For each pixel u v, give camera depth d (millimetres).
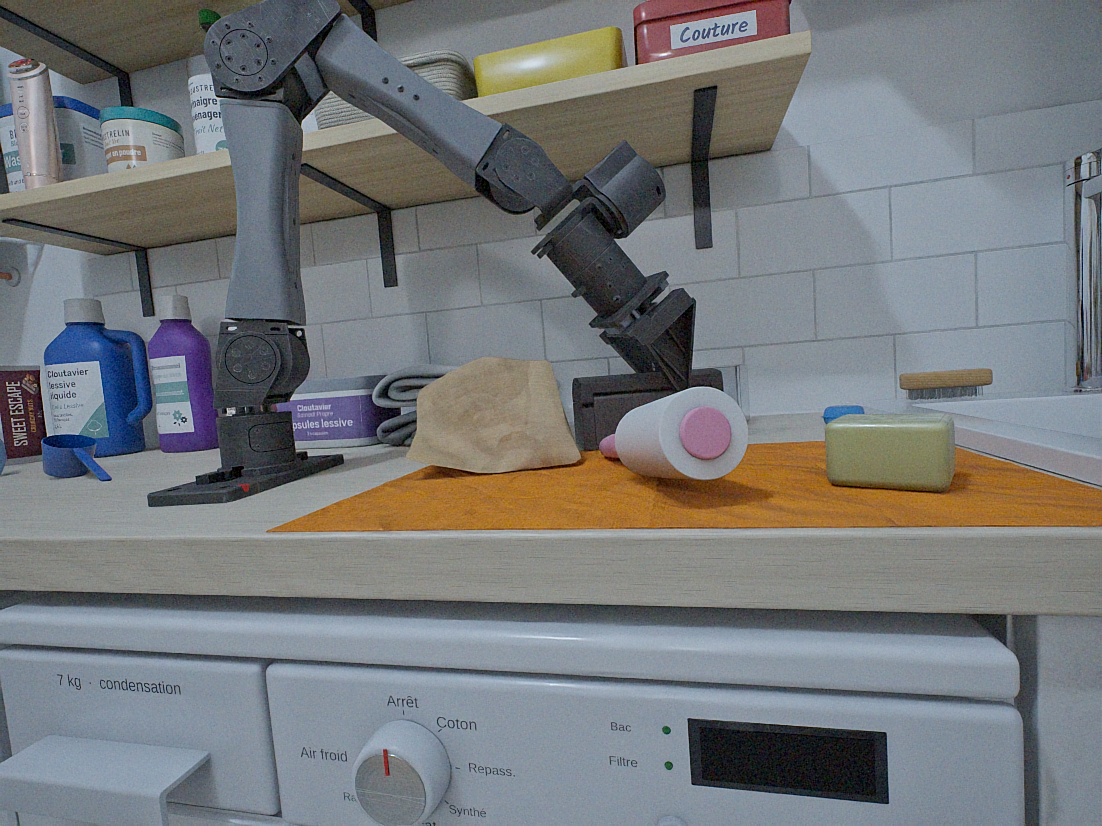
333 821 312
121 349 938
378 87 494
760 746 252
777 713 250
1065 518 241
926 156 727
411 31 883
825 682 246
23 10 833
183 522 372
